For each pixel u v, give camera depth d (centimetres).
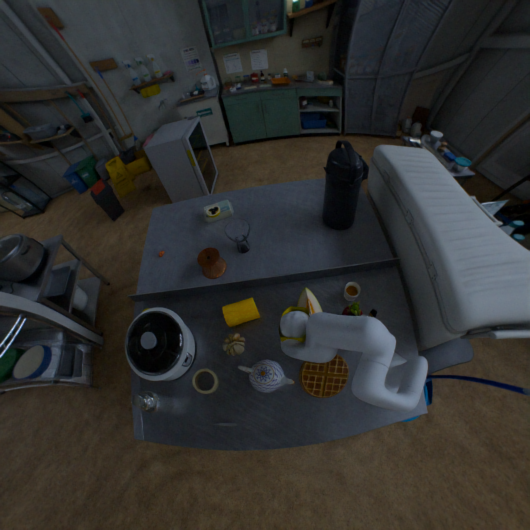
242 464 135.3
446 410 128.1
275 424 77.0
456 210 75.2
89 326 183.8
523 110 205.8
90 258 255.0
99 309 217.1
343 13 192.9
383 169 99.6
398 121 259.2
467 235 68.8
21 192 354.0
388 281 97.3
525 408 125.2
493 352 140.6
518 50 213.1
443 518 108.3
